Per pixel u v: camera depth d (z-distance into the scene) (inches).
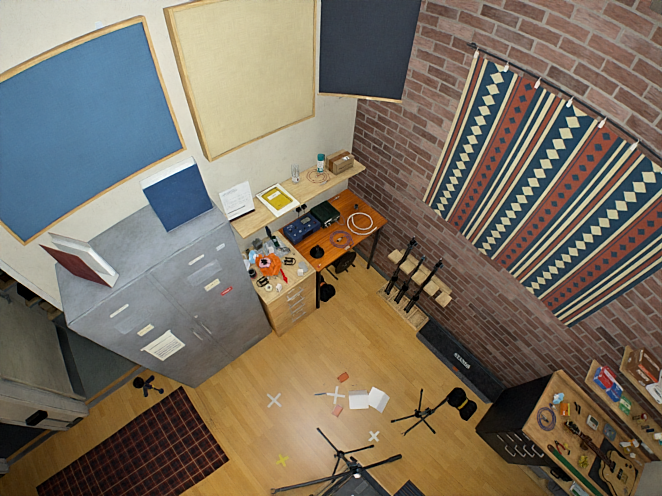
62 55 27.49
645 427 48.64
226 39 44.13
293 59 56.90
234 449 89.90
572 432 62.96
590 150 42.11
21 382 62.15
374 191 106.30
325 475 86.83
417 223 97.46
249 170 76.38
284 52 54.15
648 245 39.61
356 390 105.44
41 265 46.91
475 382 102.03
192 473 82.84
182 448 87.59
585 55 34.48
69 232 48.58
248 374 106.67
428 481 85.61
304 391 104.36
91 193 44.90
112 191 51.33
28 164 32.77
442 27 51.93
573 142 44.19
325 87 71.92
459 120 62.47
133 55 35.24
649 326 45.95
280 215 80.42
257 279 91.51
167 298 57.69
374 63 65.24
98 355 103.67
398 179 92.80
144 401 95.83
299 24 51.17
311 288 102.34
